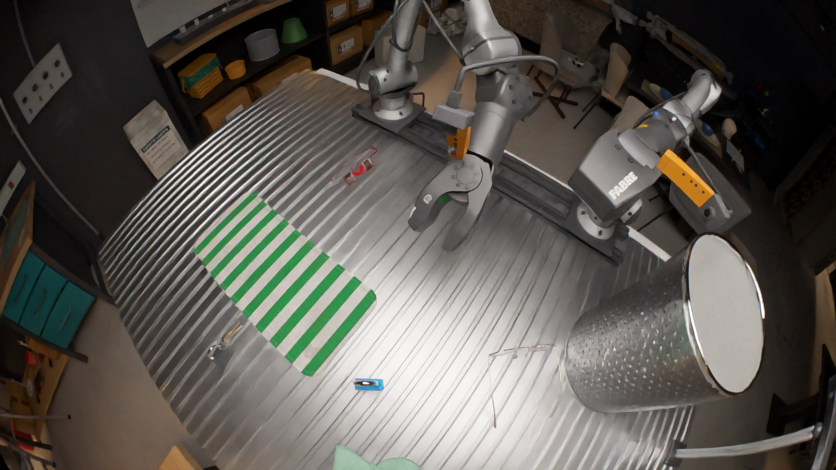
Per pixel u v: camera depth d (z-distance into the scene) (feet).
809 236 5.395
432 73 8.465
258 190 2.125
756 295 0.776
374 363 1.549
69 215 3.319
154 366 1.304
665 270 0.995
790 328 4.108
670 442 1.197
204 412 1.234
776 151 7.016
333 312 1.677
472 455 1.287
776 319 4.400
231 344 1.528
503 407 1.444
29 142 1.731
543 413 1.417
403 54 1.923
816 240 4.770
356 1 6.955
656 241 5.724
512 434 1.353
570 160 6.846
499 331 1.690
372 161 2.381
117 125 3.902
